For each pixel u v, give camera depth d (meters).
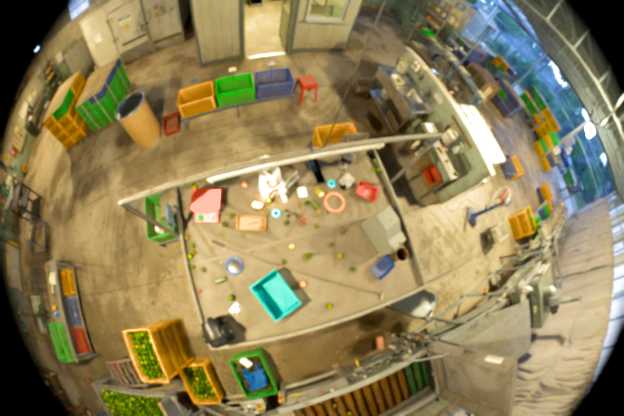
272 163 1.303
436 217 3.563
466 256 3.457
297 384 2.216
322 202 2.467
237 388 2.166
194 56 3.805
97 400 1.094
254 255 2.152
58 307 1.133
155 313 2.251
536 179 5.163
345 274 2.266
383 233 2.122
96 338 1.723
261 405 1.761
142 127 2.505
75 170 2.423
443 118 3.051
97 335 1.755
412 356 2.024
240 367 2.130
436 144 2.982
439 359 2.014
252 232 2.219
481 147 2.592
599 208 3.115
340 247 2.347
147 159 2.889
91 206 2.387
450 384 1.799
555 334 1.542
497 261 3.598
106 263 2.229
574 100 6.545
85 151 2.592
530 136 6.216
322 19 3.494
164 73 3.513
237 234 2.182
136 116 2.256
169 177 2.891
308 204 2.429
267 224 2.276
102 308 1.970
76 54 1.761
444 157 2.933
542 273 1.926
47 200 1.980
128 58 3.269
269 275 2.096
